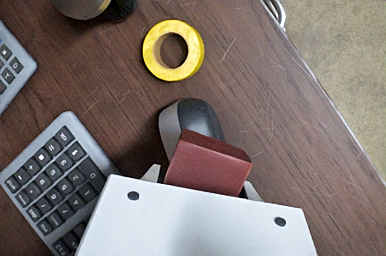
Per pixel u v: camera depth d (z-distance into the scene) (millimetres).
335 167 364
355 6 1004
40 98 428
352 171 361
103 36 399
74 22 404
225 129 384
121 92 403
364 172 359
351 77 1035
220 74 376
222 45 372
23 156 425
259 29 361
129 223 173
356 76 1032
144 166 411
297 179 375
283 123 370
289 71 361
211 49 375
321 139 363
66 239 421
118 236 164
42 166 416
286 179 377
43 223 424
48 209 421
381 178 356
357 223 367
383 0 984
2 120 445
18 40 423
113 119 410
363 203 363
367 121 1043
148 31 386
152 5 381
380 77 1017
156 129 401
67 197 421
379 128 1038
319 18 1031
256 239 180
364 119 1044
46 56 418
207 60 377
